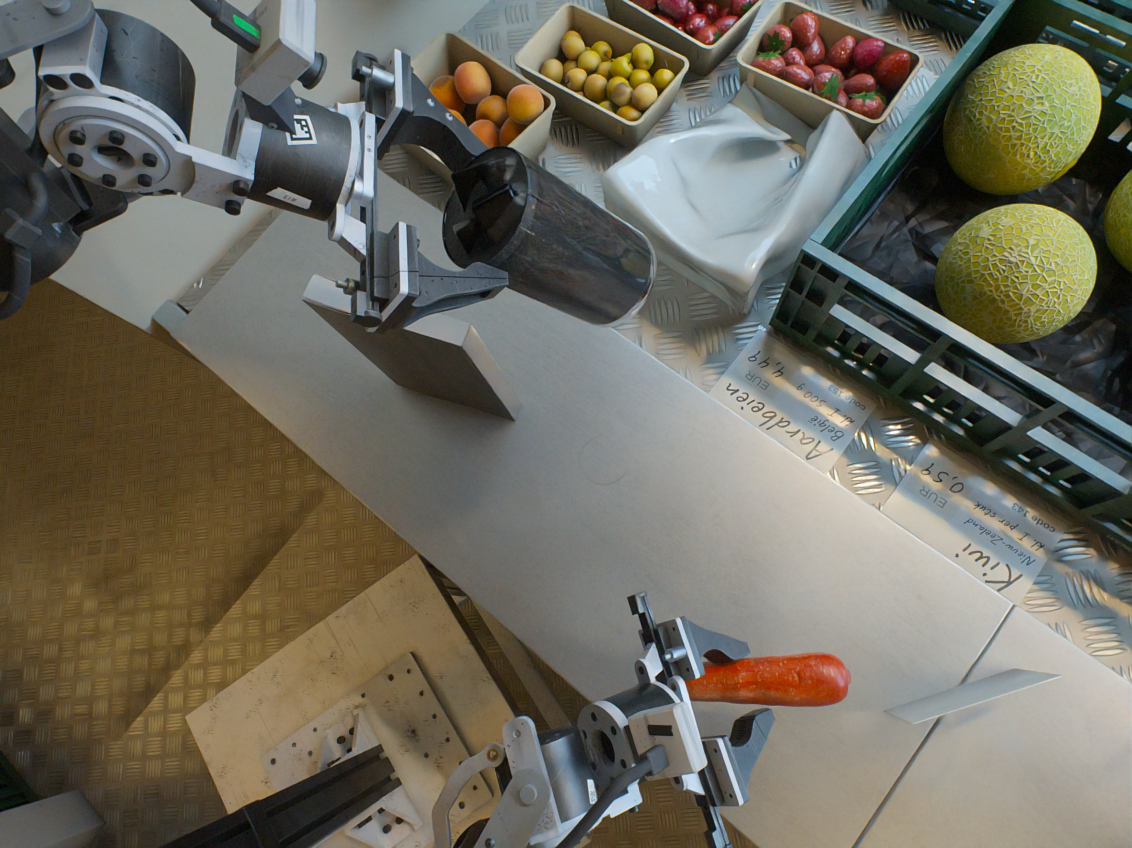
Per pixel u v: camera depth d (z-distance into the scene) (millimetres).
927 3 892
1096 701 585
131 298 788
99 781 1444
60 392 1709
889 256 765
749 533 658
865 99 776
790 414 730
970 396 629
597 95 842
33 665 1530
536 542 681
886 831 579
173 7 640
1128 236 678
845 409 727
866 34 813
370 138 358
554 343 735
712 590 648
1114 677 588
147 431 1649
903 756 592
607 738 453
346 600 1479
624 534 672
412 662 953
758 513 662
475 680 945
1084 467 600
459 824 900
